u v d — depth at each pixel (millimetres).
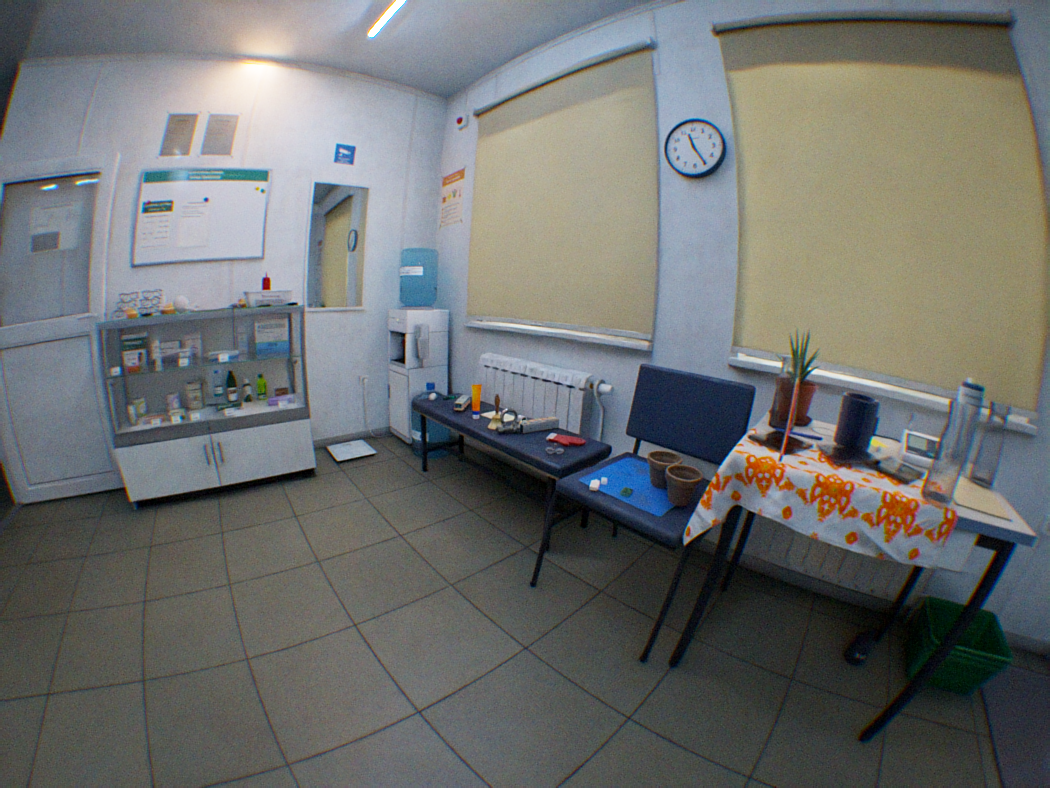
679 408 1258
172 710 417
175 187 1352
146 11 533
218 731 437
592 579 1320
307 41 1393
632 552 1488
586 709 741
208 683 568
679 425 1252
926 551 360
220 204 1597
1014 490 410
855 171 801
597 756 585
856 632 761
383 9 1258
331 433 2446
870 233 821
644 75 1326
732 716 627
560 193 1815
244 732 474
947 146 473
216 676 605
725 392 1133
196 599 861
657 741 605
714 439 1148
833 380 989
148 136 1102
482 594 1223
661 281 1508
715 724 617
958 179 482
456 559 1418
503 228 2159
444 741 624
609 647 972
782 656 790
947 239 585
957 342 616
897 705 320
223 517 1394
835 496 530
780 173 1026
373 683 775
